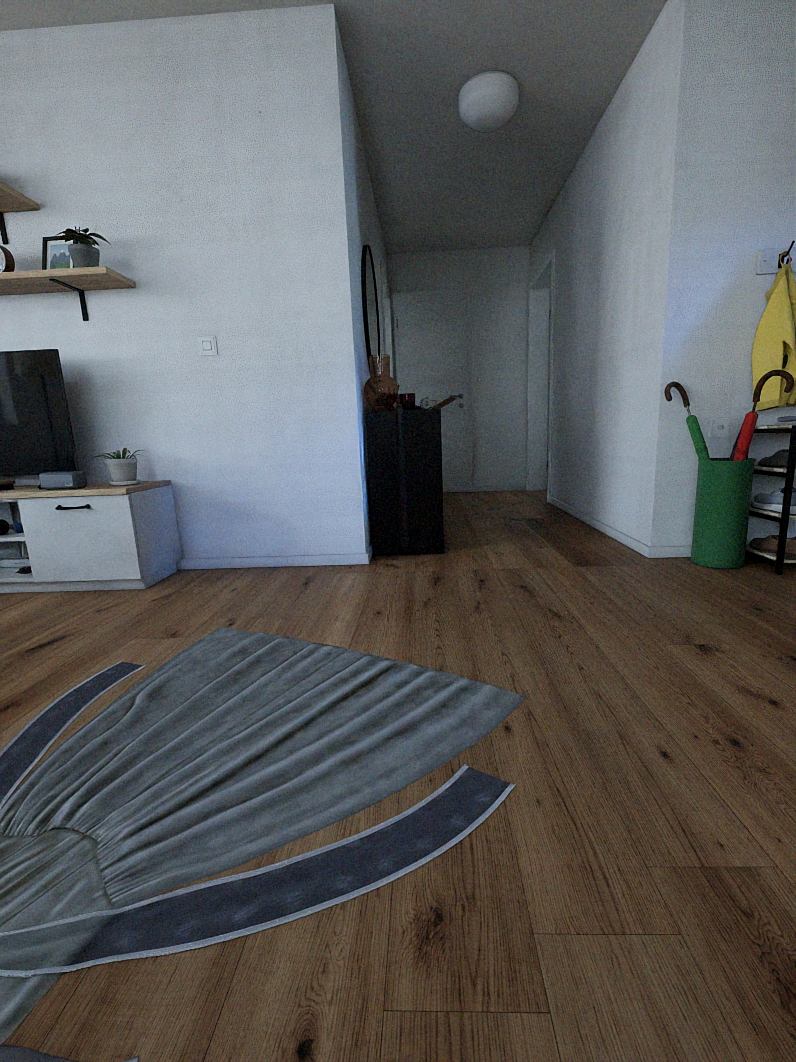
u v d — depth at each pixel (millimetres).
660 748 998
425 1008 564
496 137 3021
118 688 1336
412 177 3452
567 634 1564
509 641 1530
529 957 614
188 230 2239
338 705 1197
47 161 2204
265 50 2084
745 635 1504
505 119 2613
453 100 2667
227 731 1112
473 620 1711
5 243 2275
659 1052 516
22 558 2436
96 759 1030
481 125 2639
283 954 629
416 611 1820
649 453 2393
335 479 2446
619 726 1076
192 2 2007
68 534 2151
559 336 3887
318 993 584
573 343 3535
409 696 1220
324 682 1295
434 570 2351
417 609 1841
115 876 746
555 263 3935
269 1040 540
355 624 1719
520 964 606
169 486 2444
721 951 611
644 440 2443
